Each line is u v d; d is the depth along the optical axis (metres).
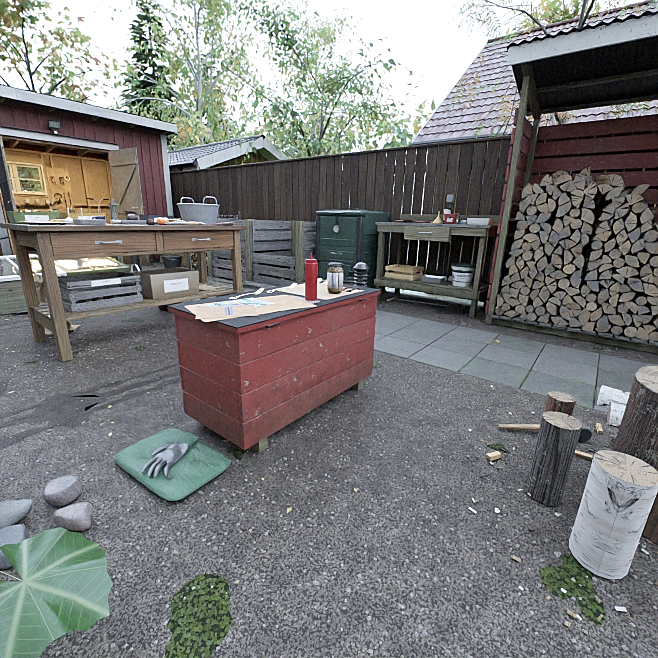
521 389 1.992
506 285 3.143
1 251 5.349
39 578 0.690
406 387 1.994
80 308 2.313
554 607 0.852
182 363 1.458
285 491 1.200
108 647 0.746
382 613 0.830
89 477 1.238
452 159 3.868
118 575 0.898
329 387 1.673
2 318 3.068
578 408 1.799
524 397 1.899
